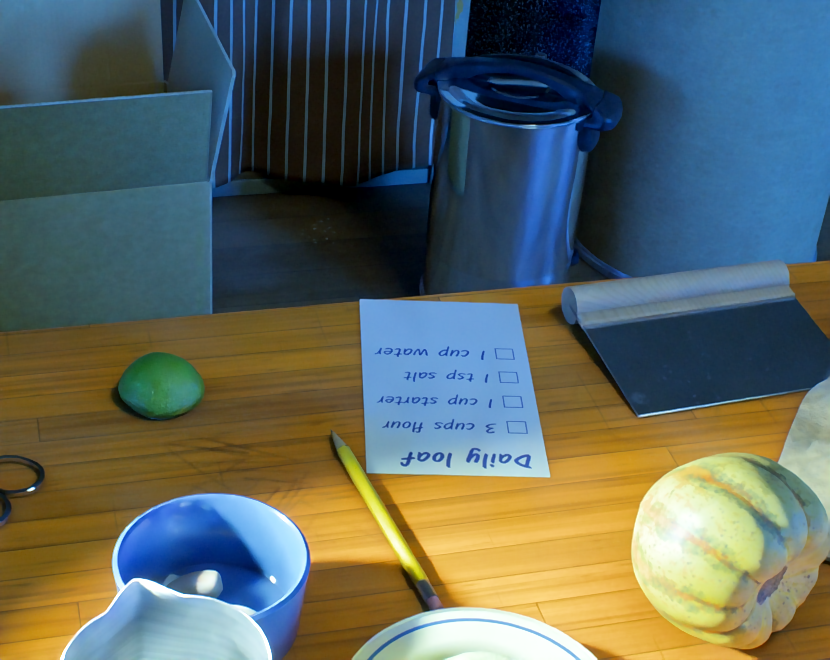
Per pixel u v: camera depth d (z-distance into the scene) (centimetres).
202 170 200.4
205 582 72.7
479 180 211.9
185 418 86.2
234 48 239.7
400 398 89.0
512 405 89.2
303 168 254.9
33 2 214.6
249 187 259.8
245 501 74.1
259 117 251.0
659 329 95.3
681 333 95.3
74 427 84.9
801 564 73.0
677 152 229.3
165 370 85.9
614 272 245.8
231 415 86.8
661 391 90.9
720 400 90.8
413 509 81.3
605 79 235.2
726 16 215.6
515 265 218.7
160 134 193.6
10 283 201.8
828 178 239.4
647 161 232.8
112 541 77.7
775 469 72.7
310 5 238.4
